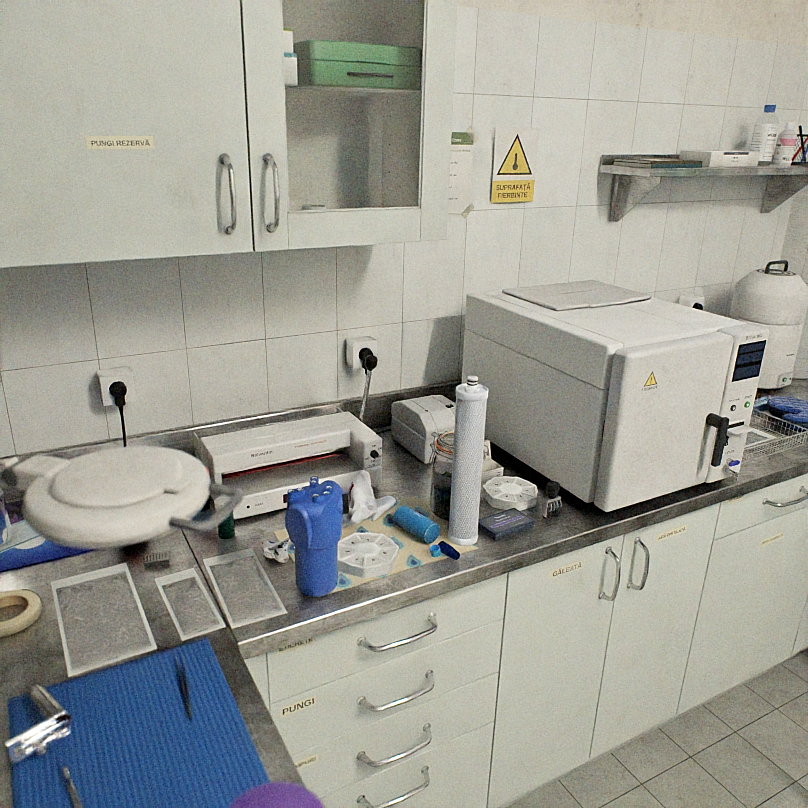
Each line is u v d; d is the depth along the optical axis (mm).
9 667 1134
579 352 1566
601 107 2095
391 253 1916
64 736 1007
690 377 1558
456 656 1533
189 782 941
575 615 1692
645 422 1534
